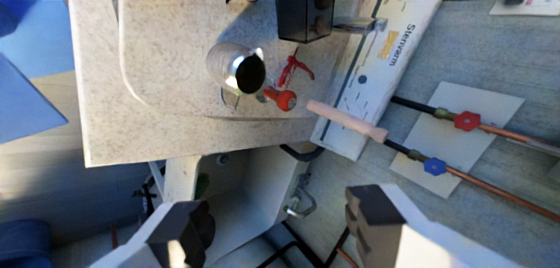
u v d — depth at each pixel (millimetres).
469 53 501
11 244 802
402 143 623
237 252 821
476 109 484
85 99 223
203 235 60
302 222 955
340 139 606
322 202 862
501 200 474
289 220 1022
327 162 832
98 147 253
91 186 1051
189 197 494
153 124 287
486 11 476
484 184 466
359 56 533
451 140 521
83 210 1079
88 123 234
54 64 754
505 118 450
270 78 381
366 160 710
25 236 853
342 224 794
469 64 502
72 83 821
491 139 468
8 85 266
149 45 236
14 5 637
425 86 572
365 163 713
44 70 744
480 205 500
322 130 628
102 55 215
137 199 1273
